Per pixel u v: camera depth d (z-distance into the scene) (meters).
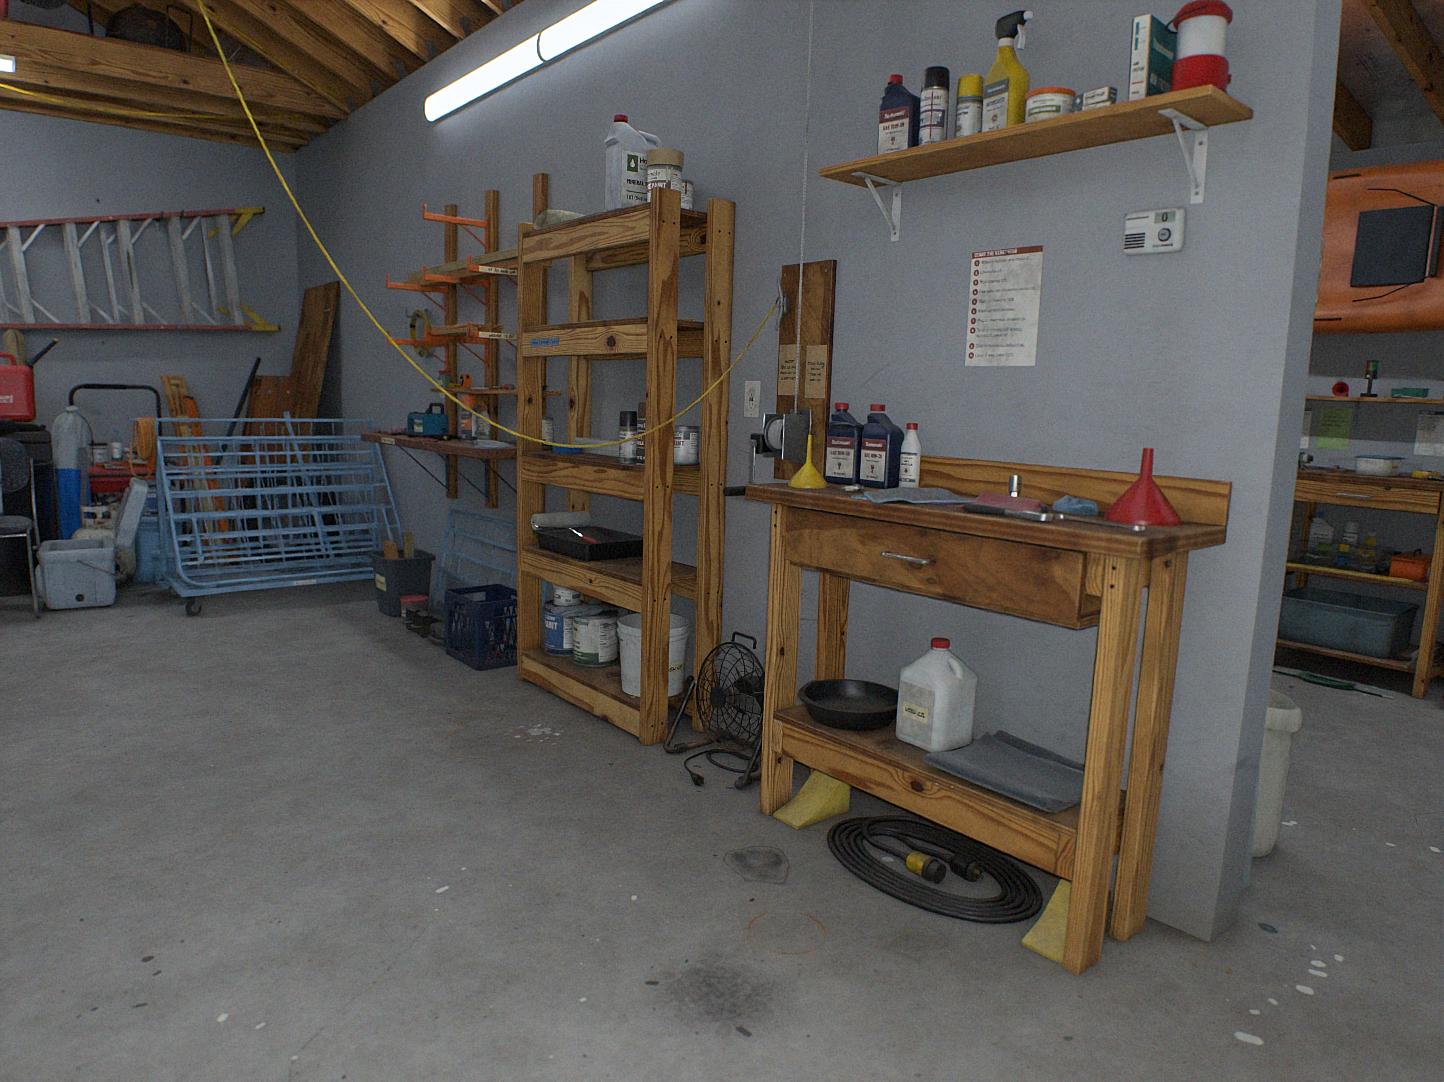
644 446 2.984
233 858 2.197
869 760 2.239
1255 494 1.836
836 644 2.620
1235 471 1.862
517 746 2.989
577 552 3.317
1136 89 1.788
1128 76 1.962
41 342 5.689
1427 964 1.881
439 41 4.668
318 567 4.862
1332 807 2.672
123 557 4.998
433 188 4.714
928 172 2.331
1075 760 2.188
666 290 2.835
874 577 2.159
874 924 2.021
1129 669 1.785
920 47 2.371
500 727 3.154
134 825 2.335
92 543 4.824
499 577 4.308
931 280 2.405
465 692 3.509
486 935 1.930
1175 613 1.883
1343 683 3.862
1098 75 2.014
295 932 1.906
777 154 2.801
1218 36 1.708
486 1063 1.550
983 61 2.233
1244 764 1.934
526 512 3.580
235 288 6.240
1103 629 1.752
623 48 3.367
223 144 6.180
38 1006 1.620
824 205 2.671
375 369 5.516
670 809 2.567
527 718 3.252
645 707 3.013
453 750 2.935
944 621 2.455
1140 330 1.992
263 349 6.535
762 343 2.915
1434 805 2.691
